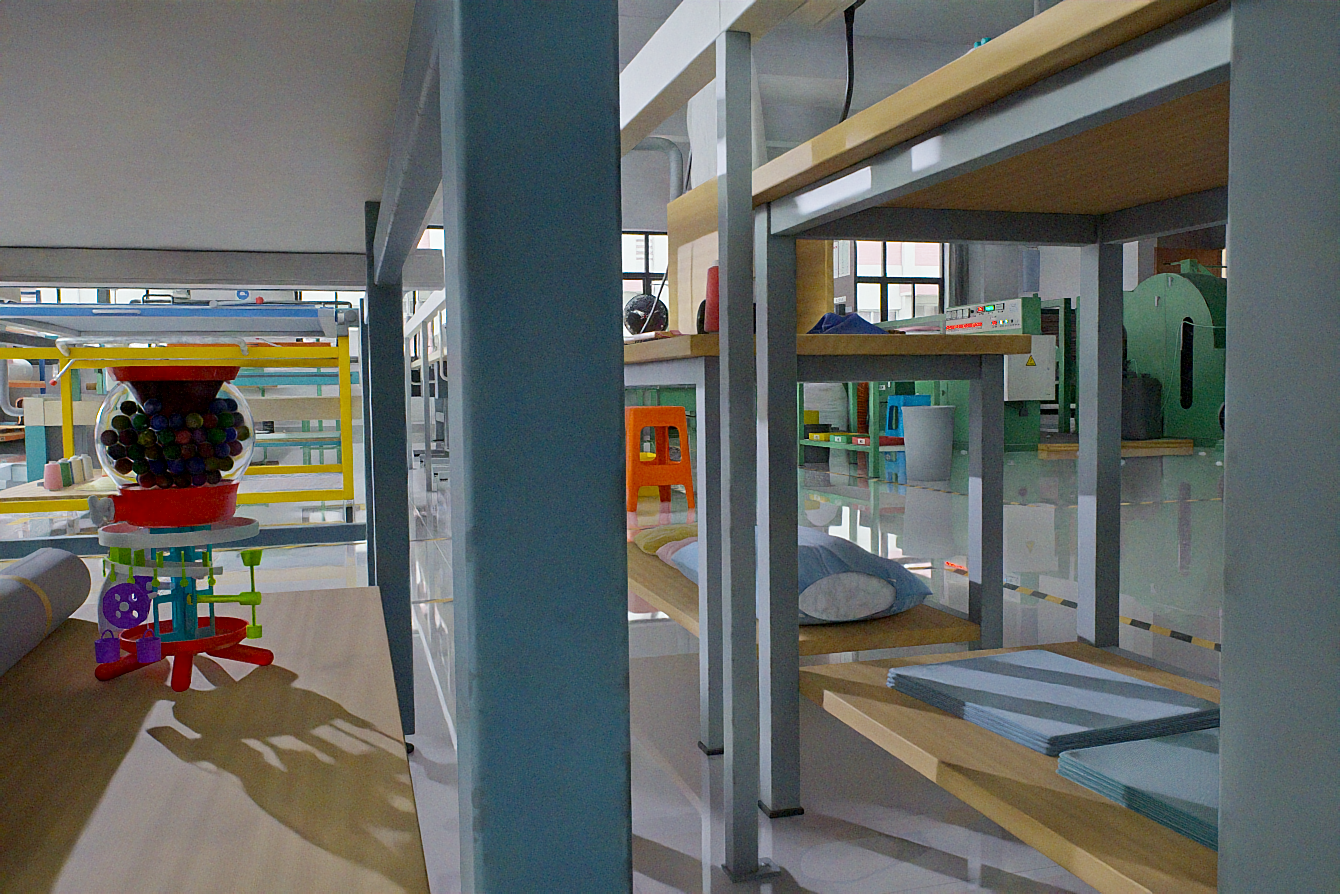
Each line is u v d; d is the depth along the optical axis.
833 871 1.225
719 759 1.599
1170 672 1.371
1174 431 9.197
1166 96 0.714
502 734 0.329
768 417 1.350
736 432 1.178
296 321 4.730
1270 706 0.146
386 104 1.050
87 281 2.040
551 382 0.328
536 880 0.335
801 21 1.124
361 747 0.881
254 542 2.459
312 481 6.719
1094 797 0.959
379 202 1.584
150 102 1.031
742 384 1.177
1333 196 0.135
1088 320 1.498
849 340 1.615
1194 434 8.980
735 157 1.161
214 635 1.146
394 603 1.619
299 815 0.741
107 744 0.898
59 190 1.465
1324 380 0.137
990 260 16.446
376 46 0.873
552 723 0.334
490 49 0.318
